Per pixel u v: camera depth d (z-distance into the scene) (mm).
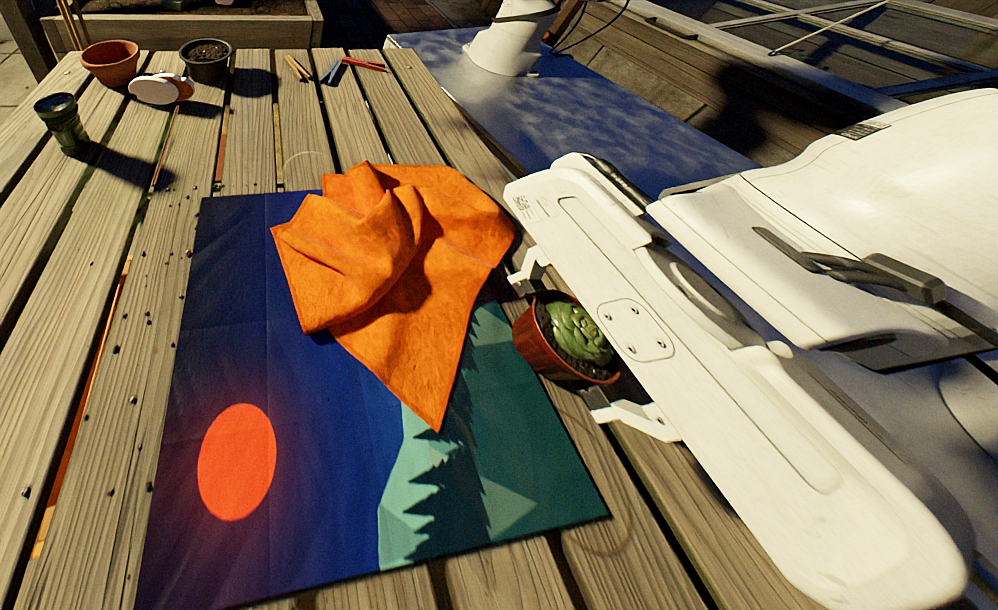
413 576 180
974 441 325
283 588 174
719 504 208
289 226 334
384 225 318
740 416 168
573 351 229
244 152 423
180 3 1253
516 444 223
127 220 337
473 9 2580
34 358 245
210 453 211
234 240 325
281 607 170
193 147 424
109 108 475
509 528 194
